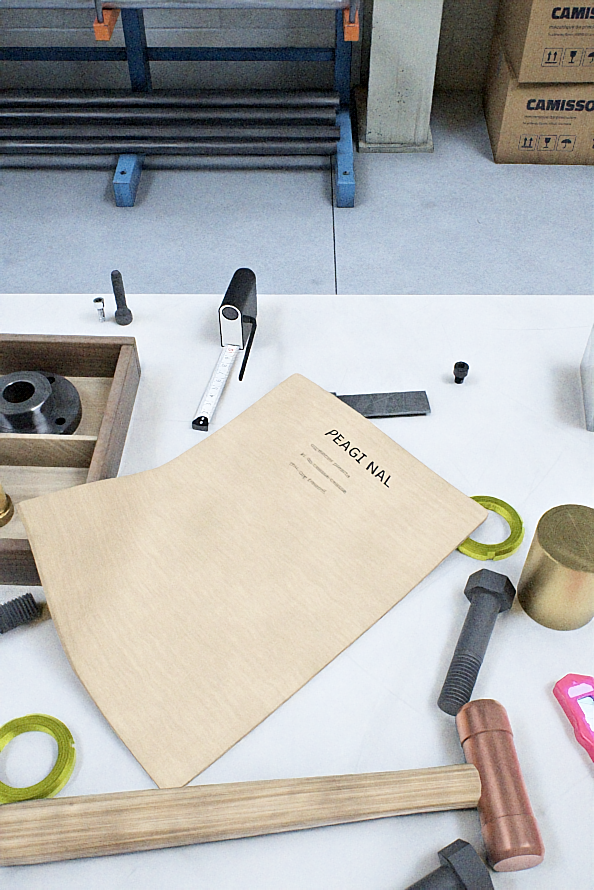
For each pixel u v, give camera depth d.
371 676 0.571
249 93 2.666
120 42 2.870
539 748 0.539
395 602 0.604
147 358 0.780
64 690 0.564
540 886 0.486
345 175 2.461
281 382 0.741
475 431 0.719
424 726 0.548
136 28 2.578
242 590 0.611
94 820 0.486
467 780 0.501
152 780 0.525
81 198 2.527
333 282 2.261
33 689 0.565
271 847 0.499
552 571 0.555
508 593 0.588
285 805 0.491
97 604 0.580
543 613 0.587
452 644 0.587
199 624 0.592
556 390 0.752
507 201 2.517
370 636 0.591
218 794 0.495
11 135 2.575
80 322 0.813
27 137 2.583
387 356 0.781
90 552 0.587
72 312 0.823
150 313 0.822
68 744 0.531
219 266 2.307
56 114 2.614
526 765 0.531
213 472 0.683
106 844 0.482
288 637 0.586
